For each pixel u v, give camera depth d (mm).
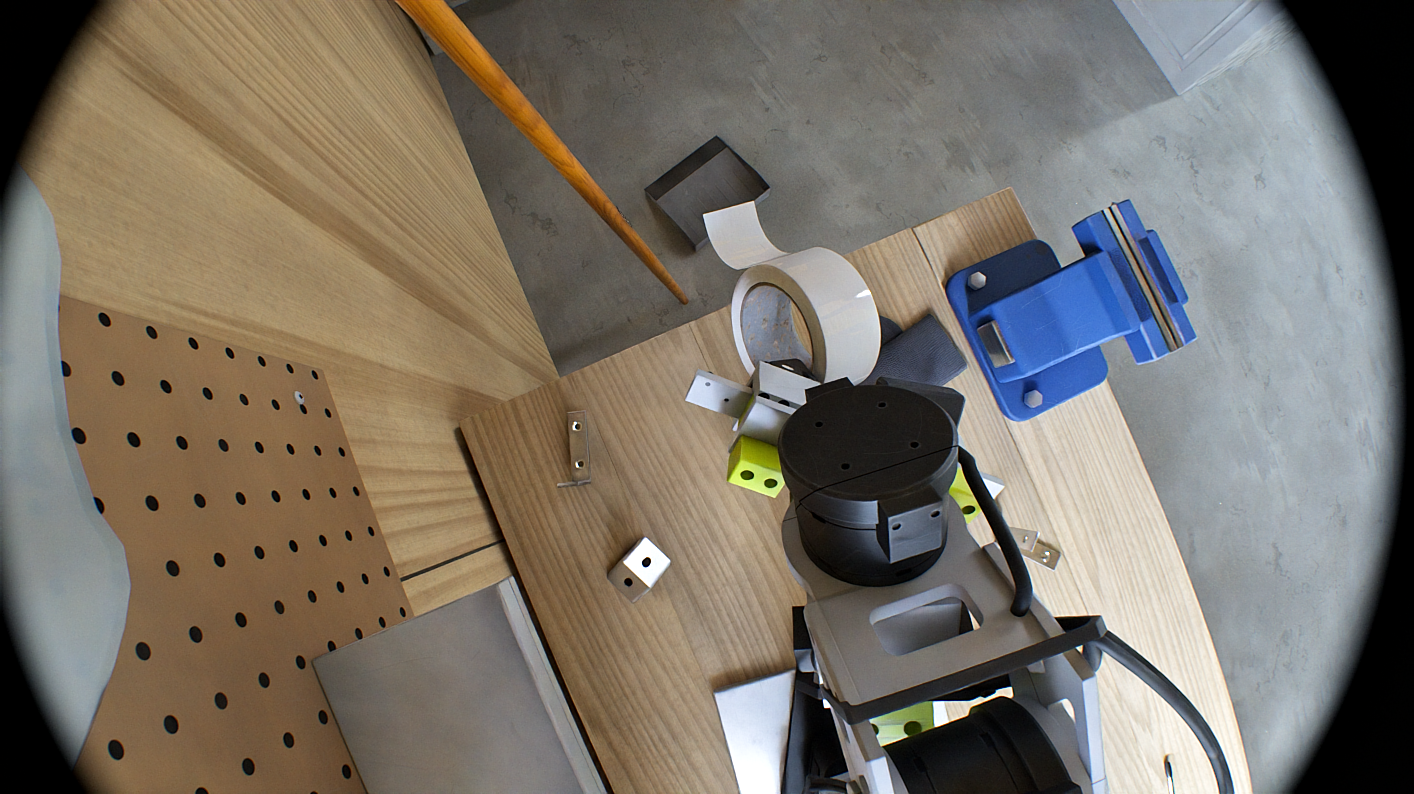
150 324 240
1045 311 570
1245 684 1461
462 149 1551
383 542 364
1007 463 630
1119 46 1641
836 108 1618
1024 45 1639
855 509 198
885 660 201
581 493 628
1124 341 1554
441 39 454
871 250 652
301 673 248
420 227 845
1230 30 1354
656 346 643
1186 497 1513
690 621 615
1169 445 1526
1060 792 175
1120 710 603
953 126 1613
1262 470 1518
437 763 252
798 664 268
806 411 235
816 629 214
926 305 646
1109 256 523
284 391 326
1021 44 1639
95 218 252
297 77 587
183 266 311
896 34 1641
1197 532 1503
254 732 208
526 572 621
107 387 204
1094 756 181
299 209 486
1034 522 624
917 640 236
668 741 604
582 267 1577
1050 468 629
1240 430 1529
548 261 1579
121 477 197
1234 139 1614
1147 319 517
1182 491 1514
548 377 1382
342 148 648
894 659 200
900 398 229
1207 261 1576
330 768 237
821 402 237
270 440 296
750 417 336
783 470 219
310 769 226
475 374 813
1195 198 1594
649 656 612
